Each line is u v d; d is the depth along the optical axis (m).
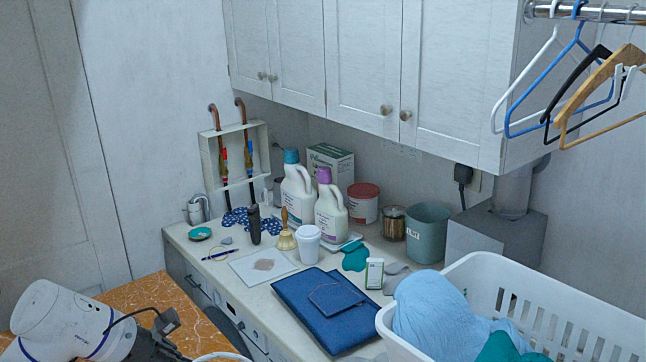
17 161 1.493
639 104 1.189
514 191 1.415
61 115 1.515
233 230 1.944
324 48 1.472
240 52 1.871
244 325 1.678
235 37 1.869
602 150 1.291
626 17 0.842
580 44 0.951
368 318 1.388
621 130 1.239
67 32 1.452
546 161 1.422
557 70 1.144
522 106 1.089
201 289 1.937
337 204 1.780
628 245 1.307
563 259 1.473
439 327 1.048
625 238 1.308
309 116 2.289
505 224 1.428
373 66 1.340
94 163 1.619
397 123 1.319
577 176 1.366
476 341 1.093
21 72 1.425
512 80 1.035
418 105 1.250
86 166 1.607
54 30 1.431
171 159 1.927
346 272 1.661
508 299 1.229
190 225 2.071
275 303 1.522
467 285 1.251
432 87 1.202
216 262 1.741
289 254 1.774
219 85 1.963
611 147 1.271
